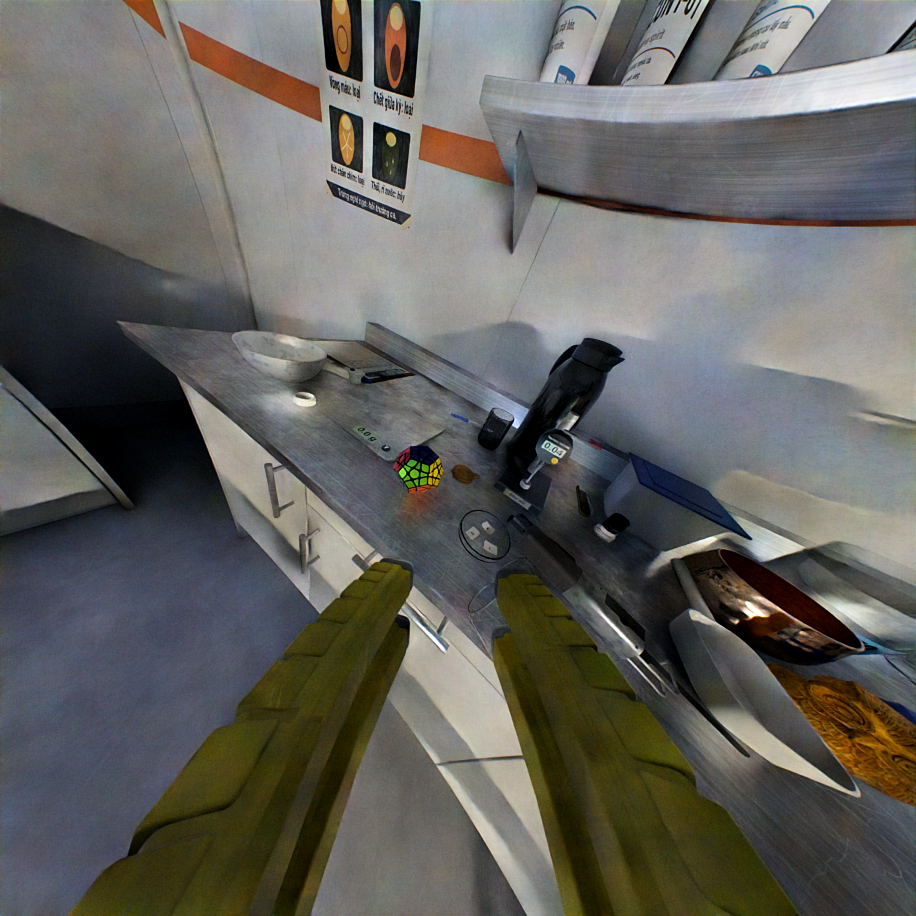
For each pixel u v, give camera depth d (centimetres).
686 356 57.3
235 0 85.4
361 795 69.1
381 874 64.2
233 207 120.4
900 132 33.3
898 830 28.8
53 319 106.3
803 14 35.2
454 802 73.1
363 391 63.2
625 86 37.3
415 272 84.0
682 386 59.4
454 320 82.9
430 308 86.0
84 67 93.2
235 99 97.8
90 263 105.2
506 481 47.9
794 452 55.5
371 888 63.0
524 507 46.2
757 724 26.1
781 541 57.3
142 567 90.2
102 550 91.6
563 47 43.1
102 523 97.5
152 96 100.9
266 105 91.9
